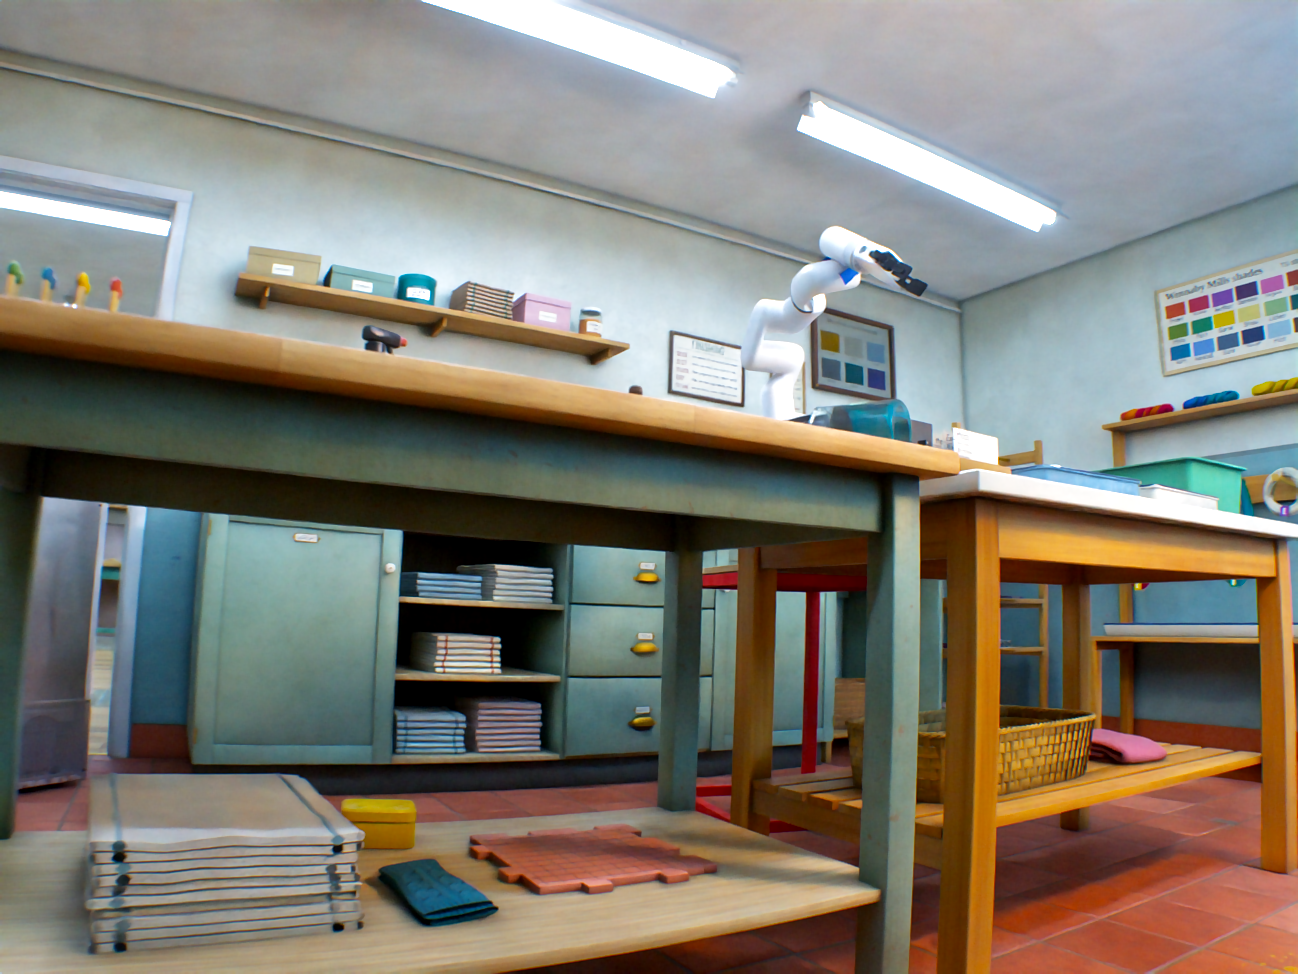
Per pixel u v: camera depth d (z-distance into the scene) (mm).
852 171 3634
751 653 1738
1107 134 3156
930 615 3813
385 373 838
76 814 1965
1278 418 3375
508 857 1207
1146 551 1548
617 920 994
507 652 3305
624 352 3889
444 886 1017
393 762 2551
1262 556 1810
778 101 3139
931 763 1456
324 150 3325
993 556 1299
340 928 897
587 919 993
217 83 3037
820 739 3325
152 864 804
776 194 3891
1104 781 1599
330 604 2515
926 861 1288
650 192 3930
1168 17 2454
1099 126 3107
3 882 916
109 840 785
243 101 3166
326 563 2525
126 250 4605
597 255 3886
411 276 3278
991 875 1222
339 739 2471
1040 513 1389
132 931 781
